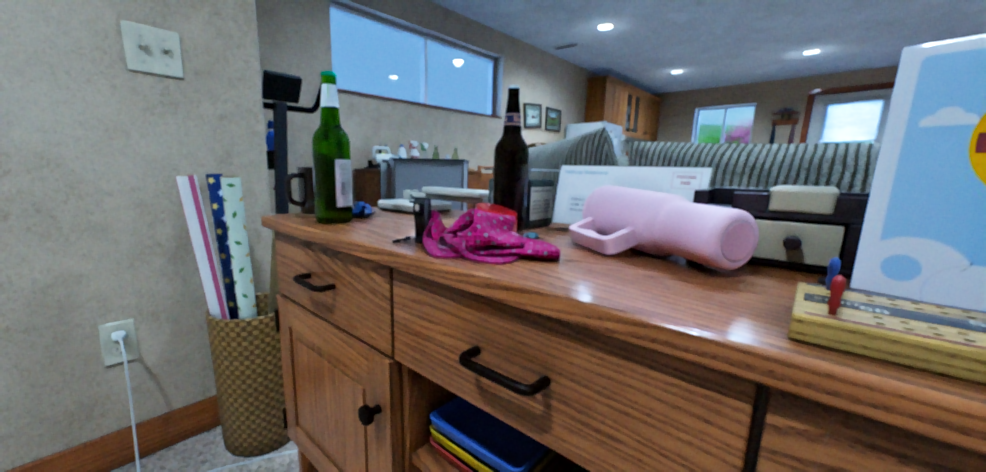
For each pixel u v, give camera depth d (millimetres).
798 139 6158
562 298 333
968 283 316
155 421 1089
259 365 1041
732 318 288
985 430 184
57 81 876
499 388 417
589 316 316
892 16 3740
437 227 529
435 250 487
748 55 4971
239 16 1111
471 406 643
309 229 653
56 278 918
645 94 6783
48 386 935
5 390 885
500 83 4434
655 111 7282
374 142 3303
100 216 957
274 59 2632
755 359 242
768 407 254
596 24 4008
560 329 355
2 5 806
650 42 4532
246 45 1134
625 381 319
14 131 841
